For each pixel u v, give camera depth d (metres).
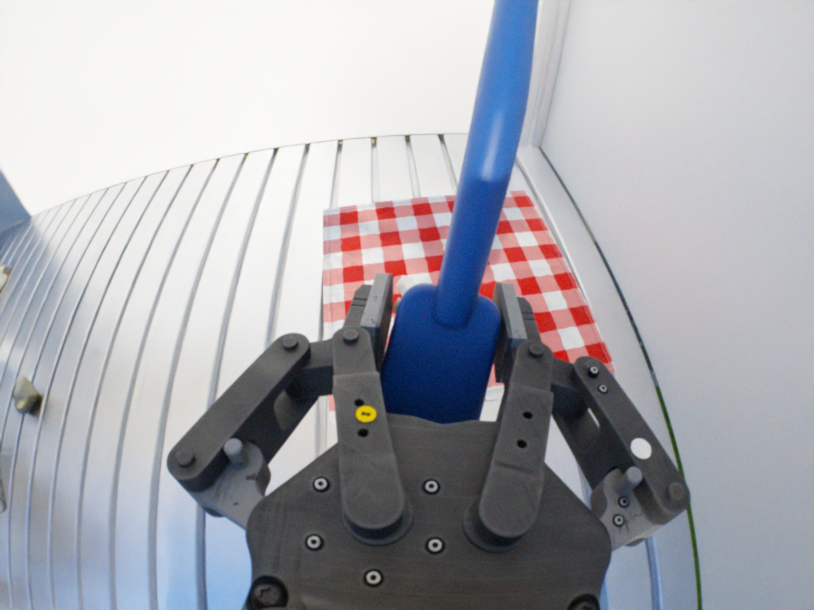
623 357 0.317
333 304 0.357
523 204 0.443
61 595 0.155
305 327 0.343
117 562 0.197
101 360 0.318
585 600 0.051
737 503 0.168
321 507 0.069
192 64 0.390
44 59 0.273
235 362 0.322
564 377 0.108
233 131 0.500
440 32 0.406
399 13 0.379
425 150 0.517
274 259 0.395
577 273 0.378
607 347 0.324
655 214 0.287
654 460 0.075
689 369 0.252
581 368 0.104
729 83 0.154
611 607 0.186
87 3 0.239
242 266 0.392
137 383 0.305
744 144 0.160
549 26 0.367
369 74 0.455
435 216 0.427
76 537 0.201
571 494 0.072
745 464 0.170
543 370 0.103
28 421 0.263
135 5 0.281
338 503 0.070
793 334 0.138
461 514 0.069
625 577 0.200
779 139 0.126
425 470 0.078
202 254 0.405
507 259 0.388
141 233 0.436
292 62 0.423
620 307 0.351
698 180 0.220
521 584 0.055
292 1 0.346
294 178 0.484
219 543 0.226
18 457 0.233
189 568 0.209
